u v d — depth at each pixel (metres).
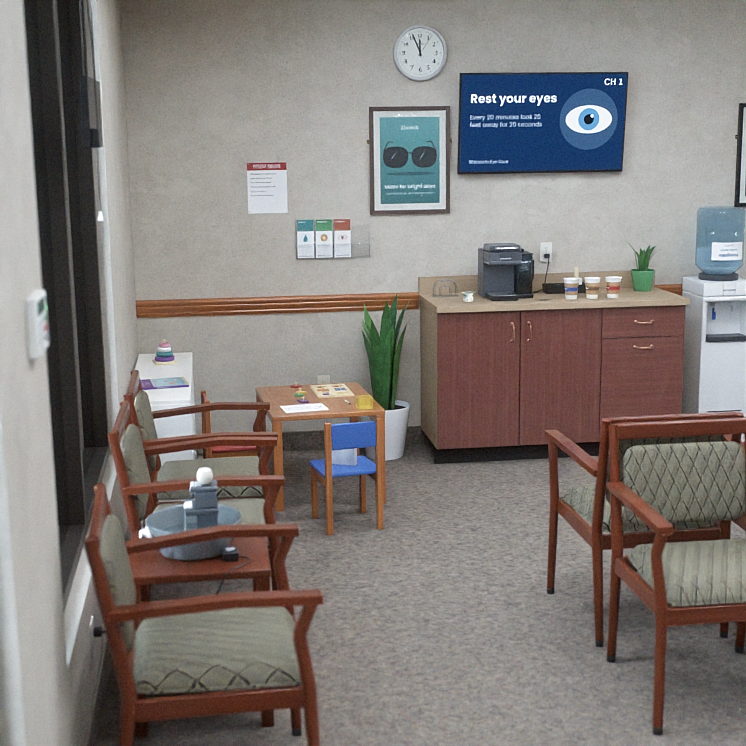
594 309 6.626
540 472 6.558
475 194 6.952
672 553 3.931
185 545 3.710
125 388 5.711
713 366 6.952
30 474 2.661
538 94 6.794
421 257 6.979
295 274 6.897
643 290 6.970
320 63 6.691
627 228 7.117
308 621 3.078
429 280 6.979
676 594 3.660
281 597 3.044
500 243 6.723
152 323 6.837
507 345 6.596
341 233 6.868
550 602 4.748
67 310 4.039
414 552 5.333
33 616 2.623
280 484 4.108
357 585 4.952
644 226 7.129
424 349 6.936
